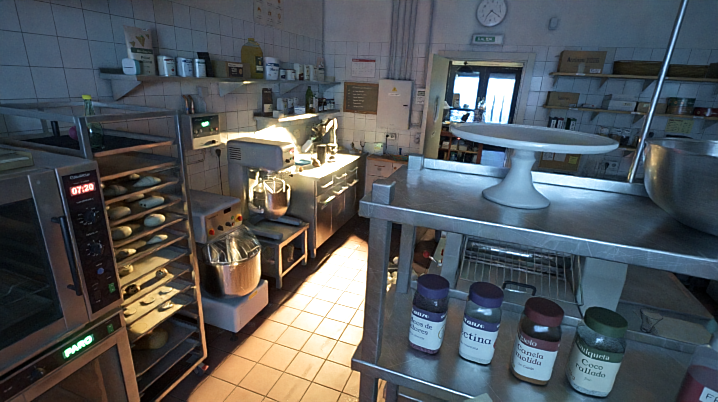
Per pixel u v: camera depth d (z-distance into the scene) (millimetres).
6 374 1178
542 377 594
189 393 2077
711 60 3265
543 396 582
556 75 3637
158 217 1776
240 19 3021
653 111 1259
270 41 3450
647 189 532
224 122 3030
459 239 1513
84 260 1325
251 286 2480
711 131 3410
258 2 3199
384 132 4508
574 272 1452
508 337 715
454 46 3956
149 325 1813
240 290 2419
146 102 2322
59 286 1259
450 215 502
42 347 1225
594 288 1344
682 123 3466
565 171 3934
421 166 748
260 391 2115
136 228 1731
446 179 688
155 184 1736
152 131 2398
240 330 2607
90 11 1929
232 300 2449
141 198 1826
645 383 619
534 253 1398
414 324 653
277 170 2897
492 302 603
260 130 3459
